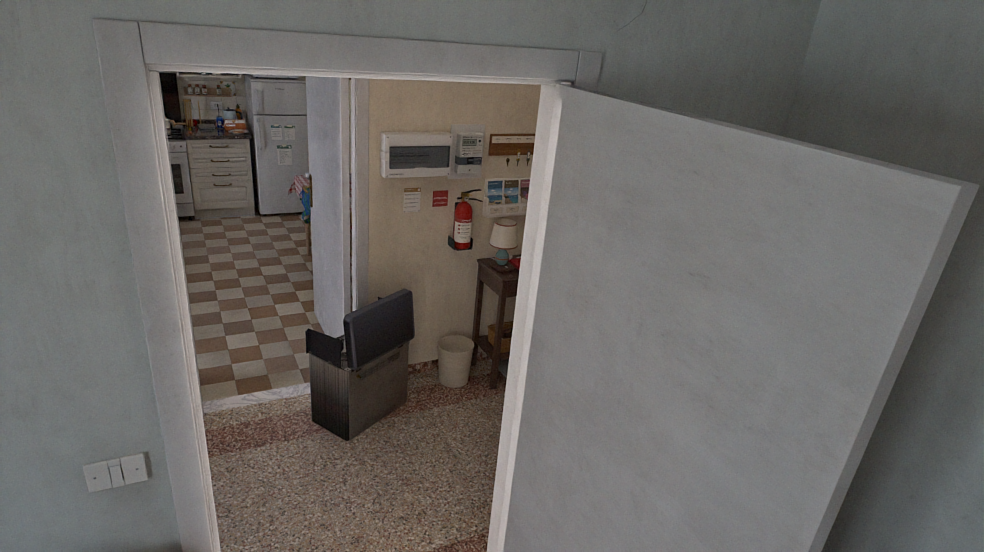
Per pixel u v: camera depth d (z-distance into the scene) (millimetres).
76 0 1012
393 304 3334
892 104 1625
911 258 797
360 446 3379
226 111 6424
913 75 1572
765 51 1747
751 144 995
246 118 6731
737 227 1040
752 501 1080
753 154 994
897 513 1741
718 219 1074
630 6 1489
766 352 1017
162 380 1332
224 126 6299
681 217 1153
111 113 1089
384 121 3301
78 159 1105
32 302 1165
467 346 4051
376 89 3211
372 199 3453
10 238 1107
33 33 1005
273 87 6143
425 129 3425
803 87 1845
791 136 1900
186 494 1474
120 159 1125
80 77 1057
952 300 1552
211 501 1581
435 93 3366
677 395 1219
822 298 915
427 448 3411
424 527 2893
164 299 1263
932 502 1653
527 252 1766
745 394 1066
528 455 1821
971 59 1455
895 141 1629
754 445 1062
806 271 934
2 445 1247
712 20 1618
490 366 4259
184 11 1086
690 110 1711
